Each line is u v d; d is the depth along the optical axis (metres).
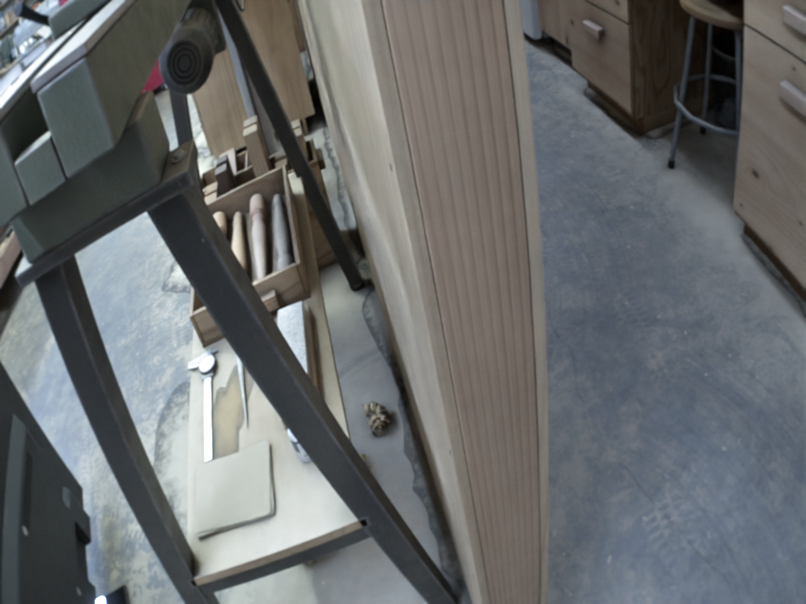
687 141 1.760
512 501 0.554
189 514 0.784
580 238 1.552
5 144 0.314
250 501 0.773
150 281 1.983
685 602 0.814
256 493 0.781
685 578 0.845
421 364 0.570
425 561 0.842
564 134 1.955
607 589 0.888
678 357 1.185
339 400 0.879
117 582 1.106
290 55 2.250
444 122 0.334
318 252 1.713
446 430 0.482
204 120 2.265
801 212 1.028
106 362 0.531
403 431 1.260
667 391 1.135
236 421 0.897
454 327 0.414
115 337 1.796
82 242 0.423
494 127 0.344
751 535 0.842
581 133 1.935
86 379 0.499
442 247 0.377
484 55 0.319
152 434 1.428
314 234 1.679
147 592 1.080
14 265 2.612
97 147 0.345
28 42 4.226
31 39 4.254
